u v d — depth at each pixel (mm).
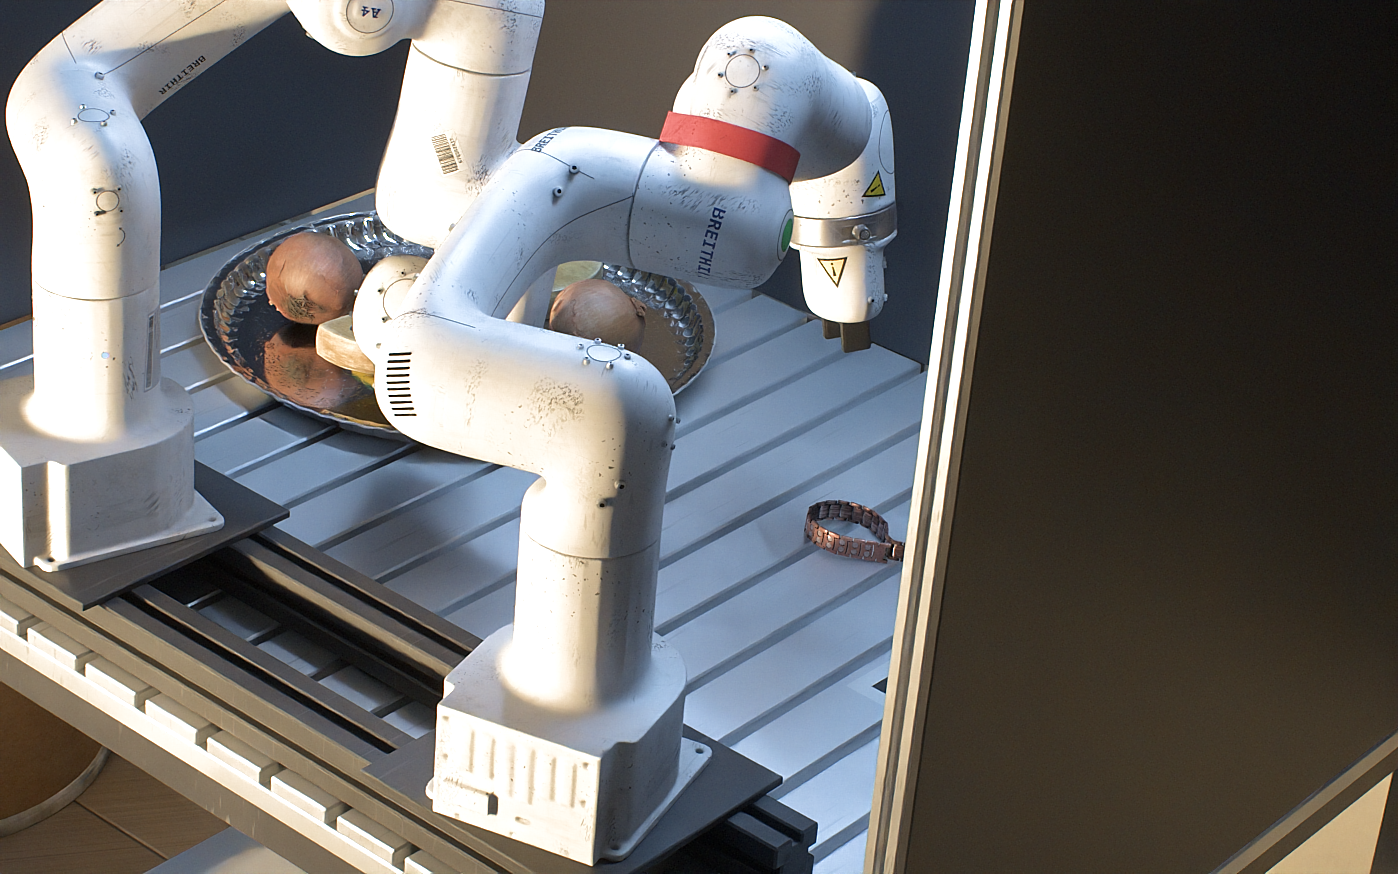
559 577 1753
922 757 1548
